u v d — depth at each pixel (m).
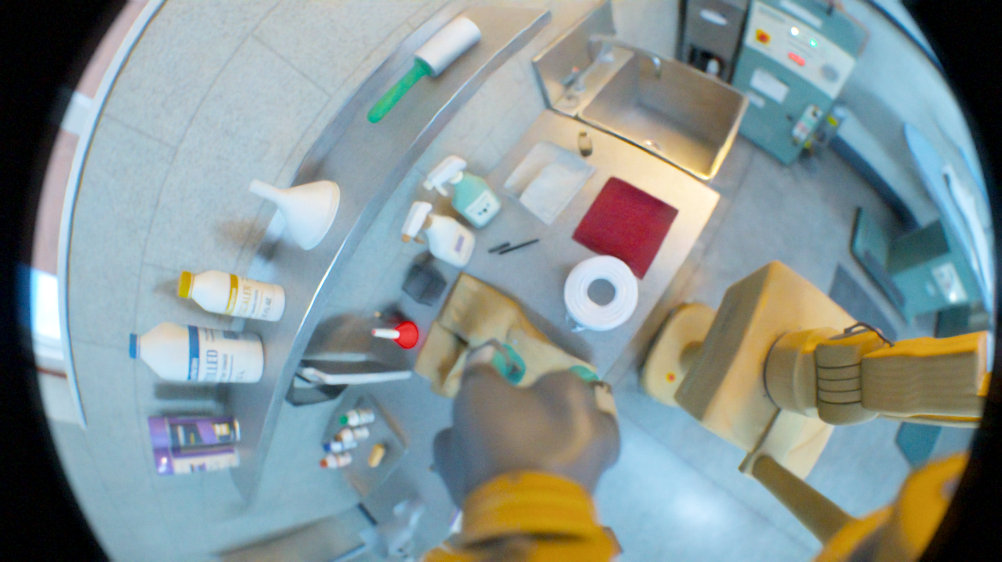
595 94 0.789
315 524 1.289
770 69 0.796
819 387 0.248
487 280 0.794
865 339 0.179
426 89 0.373
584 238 0.723
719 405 0.424
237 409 0.438
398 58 0.405
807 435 0.339
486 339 0.702
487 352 0.174
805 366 0.287
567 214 0.753
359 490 0.808
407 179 0.638
